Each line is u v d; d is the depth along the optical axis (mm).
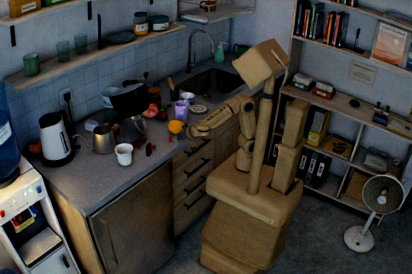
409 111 2133
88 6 1546
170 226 1898
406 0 1781
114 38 1689
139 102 1570
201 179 2099
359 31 2063
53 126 1371
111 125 1688
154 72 2201
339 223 2416
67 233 1583
